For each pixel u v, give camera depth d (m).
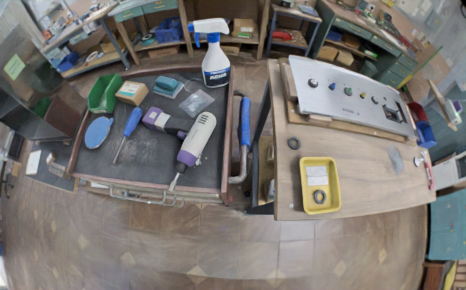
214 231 1.104
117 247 1.042
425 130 0.413
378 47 1.257
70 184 0.532
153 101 0.483
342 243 1.042
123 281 0.951
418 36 0.730
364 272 0.931
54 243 0.984
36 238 0.962
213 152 0.427
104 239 1.055
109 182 0.419
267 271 1.006
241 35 1.389
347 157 0.399
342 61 1.667
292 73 0.442
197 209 1.152
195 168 0.414
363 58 1.641
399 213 1.071
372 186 0.371
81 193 1.172
